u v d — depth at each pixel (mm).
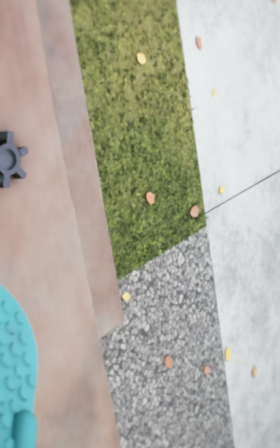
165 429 2101
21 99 538
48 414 581
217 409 2407
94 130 1734
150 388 2014
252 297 2618
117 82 1810
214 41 2271
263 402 2769
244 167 2507
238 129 2452
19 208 542
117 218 1836
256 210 2615
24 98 541
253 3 2531
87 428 629
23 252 548
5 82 522
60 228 586
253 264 2612
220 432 2436
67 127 1025
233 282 2466
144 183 1942
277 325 2855
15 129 534
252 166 2568
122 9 1814
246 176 2525
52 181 575
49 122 568
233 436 2536
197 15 2165
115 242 1833
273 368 2842
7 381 113
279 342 2885
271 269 2769
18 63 533
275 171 2764
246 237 2546
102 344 1800
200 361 2278
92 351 632
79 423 619
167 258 2065
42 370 573
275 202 2776
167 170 2045
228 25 2356
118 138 1825
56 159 578
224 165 2366
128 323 1902
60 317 591
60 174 583
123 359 1888
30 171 551
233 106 2410
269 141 2699
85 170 1067
